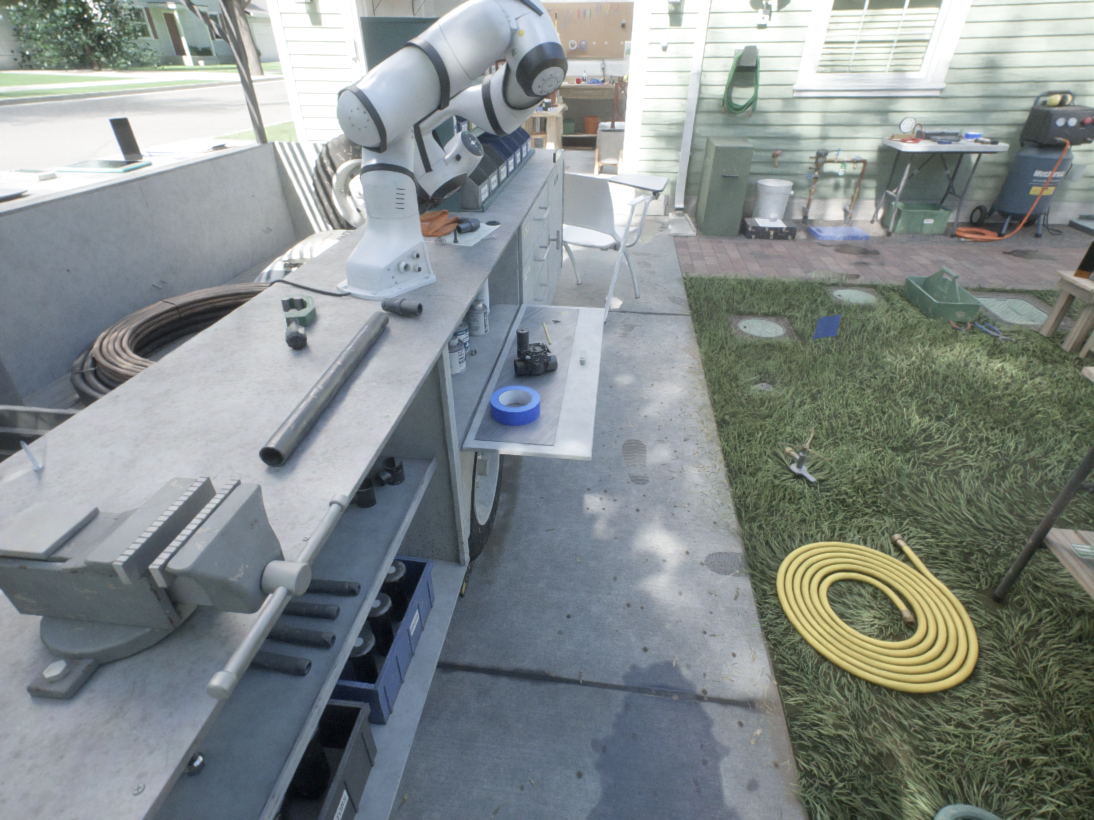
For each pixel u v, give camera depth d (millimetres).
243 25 25272
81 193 1979
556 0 8376
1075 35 4508
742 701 1461
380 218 1186
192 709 455
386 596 1130
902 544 1881
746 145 4627
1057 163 4403
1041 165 4594
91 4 27092
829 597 1732
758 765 1334
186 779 707
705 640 1606
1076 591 1763
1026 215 4636
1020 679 1521
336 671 817
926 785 1301
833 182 5239
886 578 1770
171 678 477
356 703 956
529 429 1275
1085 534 1596
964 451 2353
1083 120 4387
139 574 436
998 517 2029
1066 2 4413
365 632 1062
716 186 4775
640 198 3305
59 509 505
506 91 1186
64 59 25192
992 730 1409
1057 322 3202
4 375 1449
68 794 407
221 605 472
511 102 1197
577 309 1855
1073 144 4536
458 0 8532
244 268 2844
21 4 24221
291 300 1122
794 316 3511
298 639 849
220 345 997
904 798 1275
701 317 3502
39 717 452
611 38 8513
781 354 3027
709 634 1622
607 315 3529
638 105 5088
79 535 489
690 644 1595
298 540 606
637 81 4991
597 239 3384
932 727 1410
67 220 1936
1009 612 1695
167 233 2353
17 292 1795
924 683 1500
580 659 1555
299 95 5434
